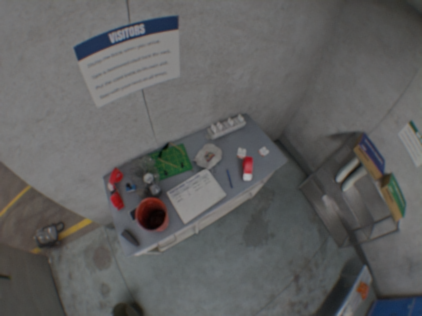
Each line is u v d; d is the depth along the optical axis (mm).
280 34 773
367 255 1375
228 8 506
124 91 589
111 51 409
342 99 1257
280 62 1019
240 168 1030
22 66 147
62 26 191
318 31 859
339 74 1146
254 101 1279
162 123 906
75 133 550
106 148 760
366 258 1390
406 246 715
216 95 983
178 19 458
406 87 499
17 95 190
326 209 1884
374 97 891
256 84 1105
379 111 896
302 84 1495
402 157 768
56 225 1193
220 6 483
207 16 507
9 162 271
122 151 863
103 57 405
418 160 570
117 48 416
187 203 861
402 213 676
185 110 936
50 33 171
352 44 821
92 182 857
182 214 826
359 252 1526
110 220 1372
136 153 957
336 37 928
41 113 341
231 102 1126
